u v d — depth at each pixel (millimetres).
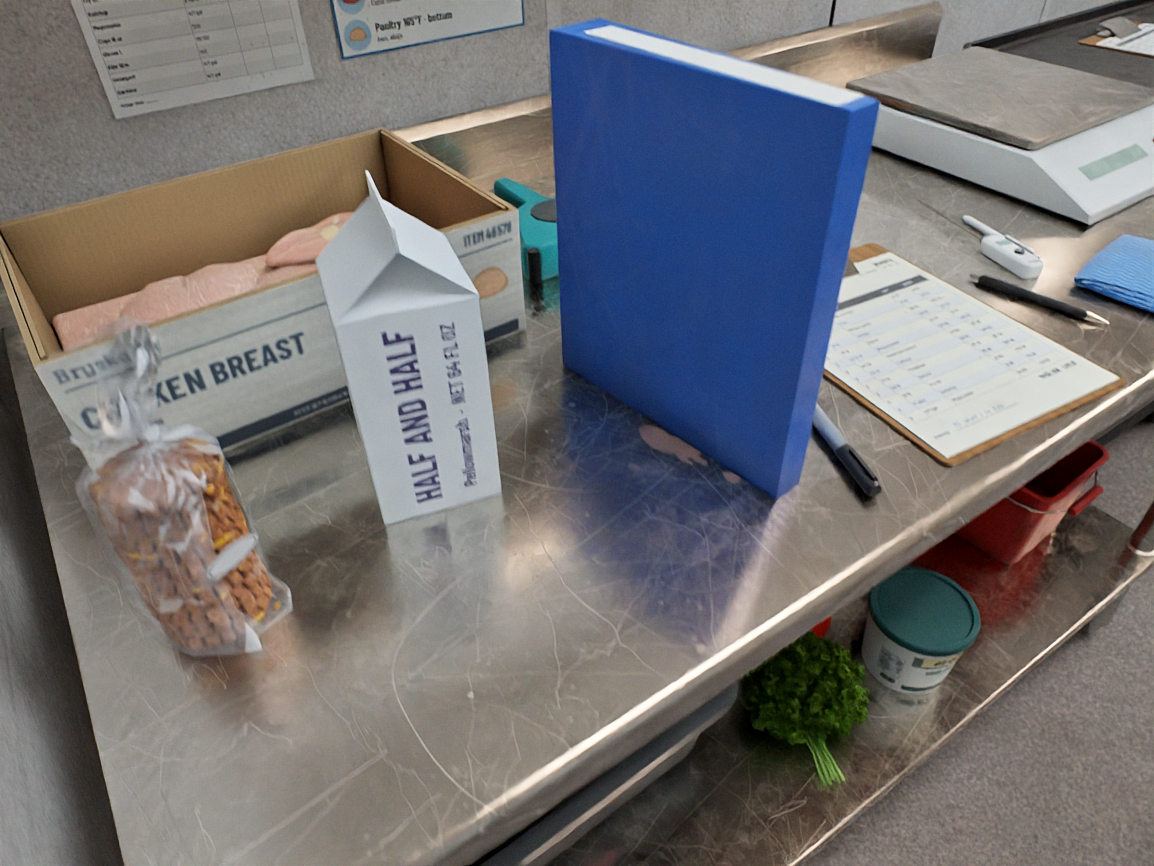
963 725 1193
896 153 1130
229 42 862
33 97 792
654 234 587
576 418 702
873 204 1020
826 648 1179
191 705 495
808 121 451
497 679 504
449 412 564
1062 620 1319
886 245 935
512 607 547
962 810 1333
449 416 566
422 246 523
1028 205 1007
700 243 557
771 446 594
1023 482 666
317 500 631
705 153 518
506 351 785
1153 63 1422
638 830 1077
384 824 437
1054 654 1557
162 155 884
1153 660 1542
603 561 576
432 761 464
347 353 508
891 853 1283
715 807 1098
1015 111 1054
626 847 1061
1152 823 1309
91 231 776
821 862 1275
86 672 515
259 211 861
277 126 936
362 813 442
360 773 459
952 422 679
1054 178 965
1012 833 1303
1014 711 1467
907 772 1137
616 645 521
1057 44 1527
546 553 583
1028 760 1396
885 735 1173
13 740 478
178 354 611
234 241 861
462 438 583
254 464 666
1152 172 1015
